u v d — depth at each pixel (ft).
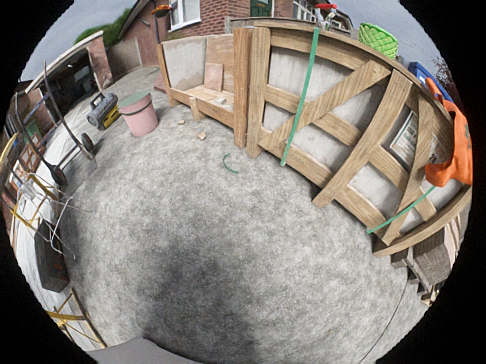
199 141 3.373
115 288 1.272
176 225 2.128
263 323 1.192
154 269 1.644
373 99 0.915
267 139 2.376
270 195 2.484
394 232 1.119
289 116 1.962
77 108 8.817
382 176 1.227
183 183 2.634
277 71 1.615
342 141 1.454
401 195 1.029
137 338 0.652
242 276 1.673
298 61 1.311
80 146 2.509
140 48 13.005
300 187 2.576
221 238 2.028
